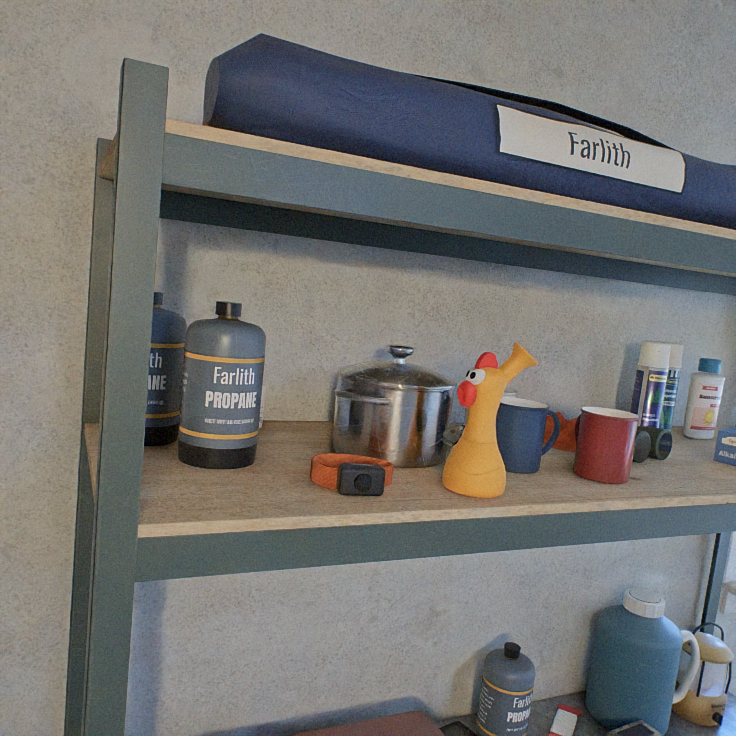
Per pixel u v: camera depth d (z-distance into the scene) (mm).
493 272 1269
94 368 963
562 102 1275
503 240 1222
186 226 1028
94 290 947
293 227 1082
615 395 1445
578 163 789
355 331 1171
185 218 1012
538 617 1452
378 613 1280
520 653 1323
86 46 936
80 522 987
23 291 950
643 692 1362
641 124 1362
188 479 760
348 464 766
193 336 800
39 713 1048
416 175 673
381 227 1146
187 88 998
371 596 1268
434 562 1316
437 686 1366
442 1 1144
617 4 1293
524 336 1322
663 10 1341
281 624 1198
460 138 719
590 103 1302
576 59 1273
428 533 745
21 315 954
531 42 1227
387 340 1199
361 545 711
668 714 1393
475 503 784
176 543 629
